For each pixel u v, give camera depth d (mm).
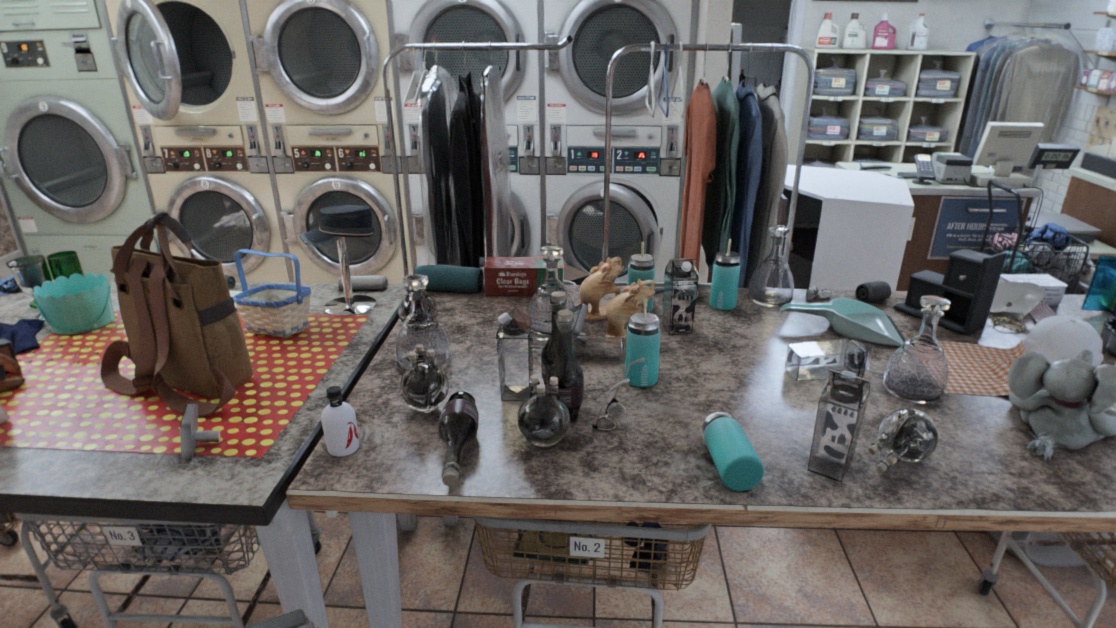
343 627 2061
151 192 4054
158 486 1274
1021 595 2156
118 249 1546
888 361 1743
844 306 1988
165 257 1449
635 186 3900
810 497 1252
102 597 1729
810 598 2161
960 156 3599
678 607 2133
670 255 4062
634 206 3666
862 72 5151
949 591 2178
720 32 3245
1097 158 3880
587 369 1708
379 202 3962
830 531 2444
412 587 2209
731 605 2141
